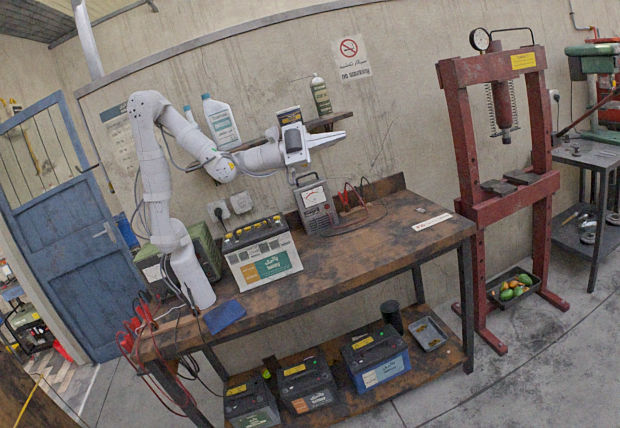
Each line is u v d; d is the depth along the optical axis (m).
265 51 1.230
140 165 0.851
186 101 1.214
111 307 2.142
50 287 1.908
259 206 1.433
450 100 1.172
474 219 1.286
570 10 1.510
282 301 0.981
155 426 1.537
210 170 0.854
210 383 1.806
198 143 0.837
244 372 1.644
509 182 1.418
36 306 1.985
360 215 1.414
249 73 1.244
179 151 1.270
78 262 1.951
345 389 1.378
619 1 1.592
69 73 2.809
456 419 1.191
